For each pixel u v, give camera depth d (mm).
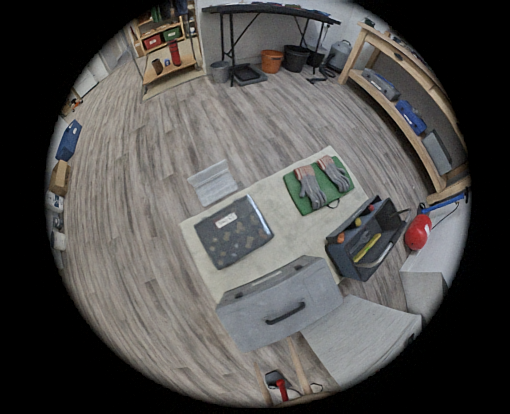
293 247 728
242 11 493
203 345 512
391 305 596
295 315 432
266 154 892
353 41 1048
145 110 1006
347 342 322
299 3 632
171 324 536
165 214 739
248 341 386
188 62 1122
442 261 366
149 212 734
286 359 501
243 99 1056
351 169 905
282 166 872
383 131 1103
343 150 953
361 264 481
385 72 999
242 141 914
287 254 715
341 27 949
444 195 658
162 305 571
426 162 798
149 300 568
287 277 496
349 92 1265
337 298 453
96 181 762
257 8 468
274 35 1010
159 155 855
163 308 565
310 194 757
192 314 577
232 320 415
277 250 719
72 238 578
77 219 640
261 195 805
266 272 681
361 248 726
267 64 1125
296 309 412
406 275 611
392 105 931
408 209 515
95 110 1071
